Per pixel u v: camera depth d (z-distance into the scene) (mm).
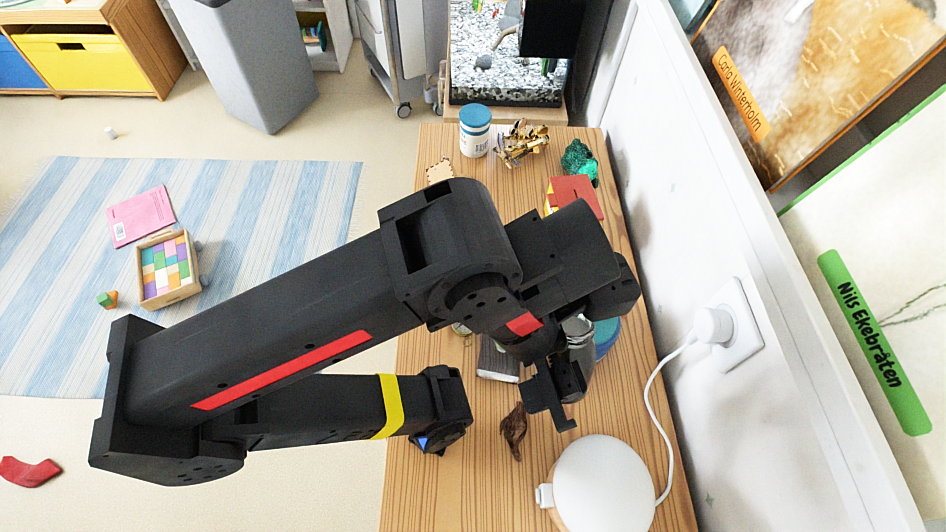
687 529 528
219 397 256
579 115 1187
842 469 243
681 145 623
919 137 252
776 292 299
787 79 344
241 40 1683
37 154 1949
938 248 235
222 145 2005
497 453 574
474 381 627
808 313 270
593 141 918
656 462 571
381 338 260
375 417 402
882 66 274
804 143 322
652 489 446
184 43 2214
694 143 587
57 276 1591
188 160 1940
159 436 259
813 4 329
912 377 238
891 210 261
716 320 478
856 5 296
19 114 2100
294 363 252
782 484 412
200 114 2124
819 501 369
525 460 570
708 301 532
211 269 1624
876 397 254
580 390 358
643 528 428
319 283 246
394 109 2171
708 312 486
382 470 1261
